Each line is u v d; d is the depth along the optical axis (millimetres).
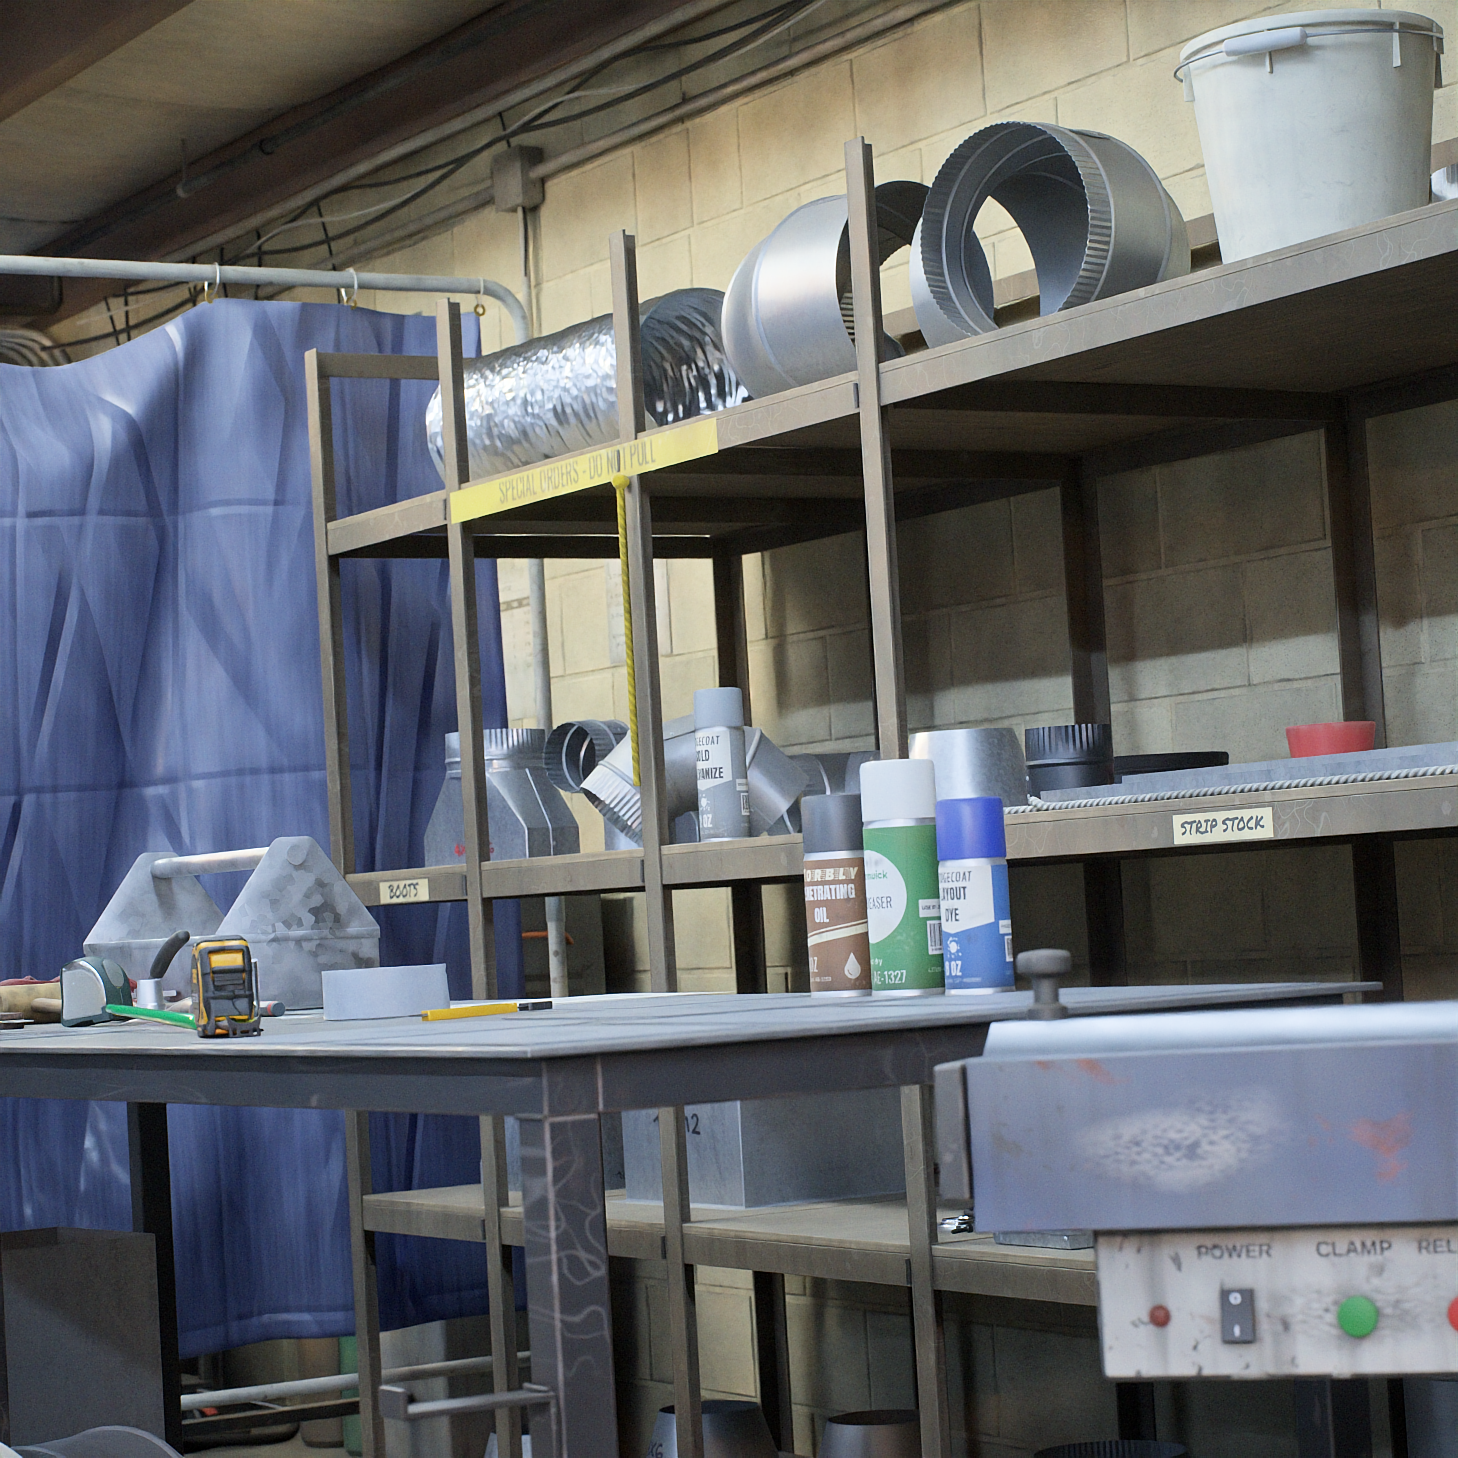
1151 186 4133
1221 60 3792
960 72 5444
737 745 4662
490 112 6536
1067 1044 2210
